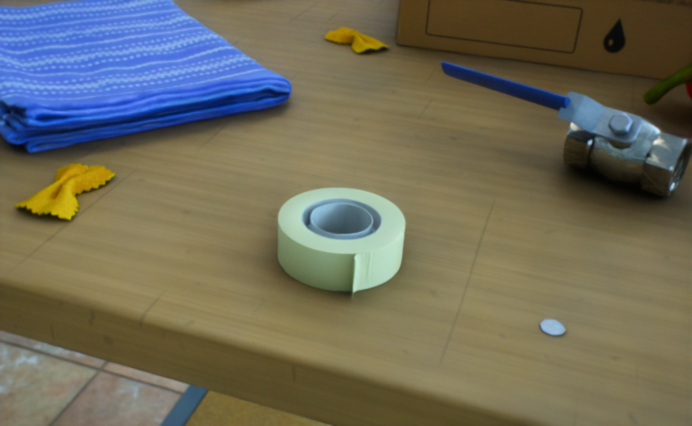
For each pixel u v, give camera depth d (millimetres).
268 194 398
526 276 347
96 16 600
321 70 552
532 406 278
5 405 1401
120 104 438
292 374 298
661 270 356
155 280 331
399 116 490
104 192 392
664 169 395
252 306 319
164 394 1444
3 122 434
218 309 316
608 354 304
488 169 434
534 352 303
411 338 307
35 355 1516
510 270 350
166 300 320
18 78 467
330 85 528
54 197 378
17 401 1411
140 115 445
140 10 615
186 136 451
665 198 415
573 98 406
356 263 323
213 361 308
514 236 375
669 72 564
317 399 300
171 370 318
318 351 298
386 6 695
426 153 447
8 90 445
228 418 1075
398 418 291
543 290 339
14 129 414
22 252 344
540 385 288
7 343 1544
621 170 409
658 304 334
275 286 331
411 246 363
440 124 483
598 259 362
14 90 446
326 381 294
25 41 539
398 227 340
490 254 361
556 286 342
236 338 302
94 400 1422
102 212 375
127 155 427
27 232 357
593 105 404
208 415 1078
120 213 375
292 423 1073
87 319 320
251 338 302
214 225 370
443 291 334
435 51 598
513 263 355
